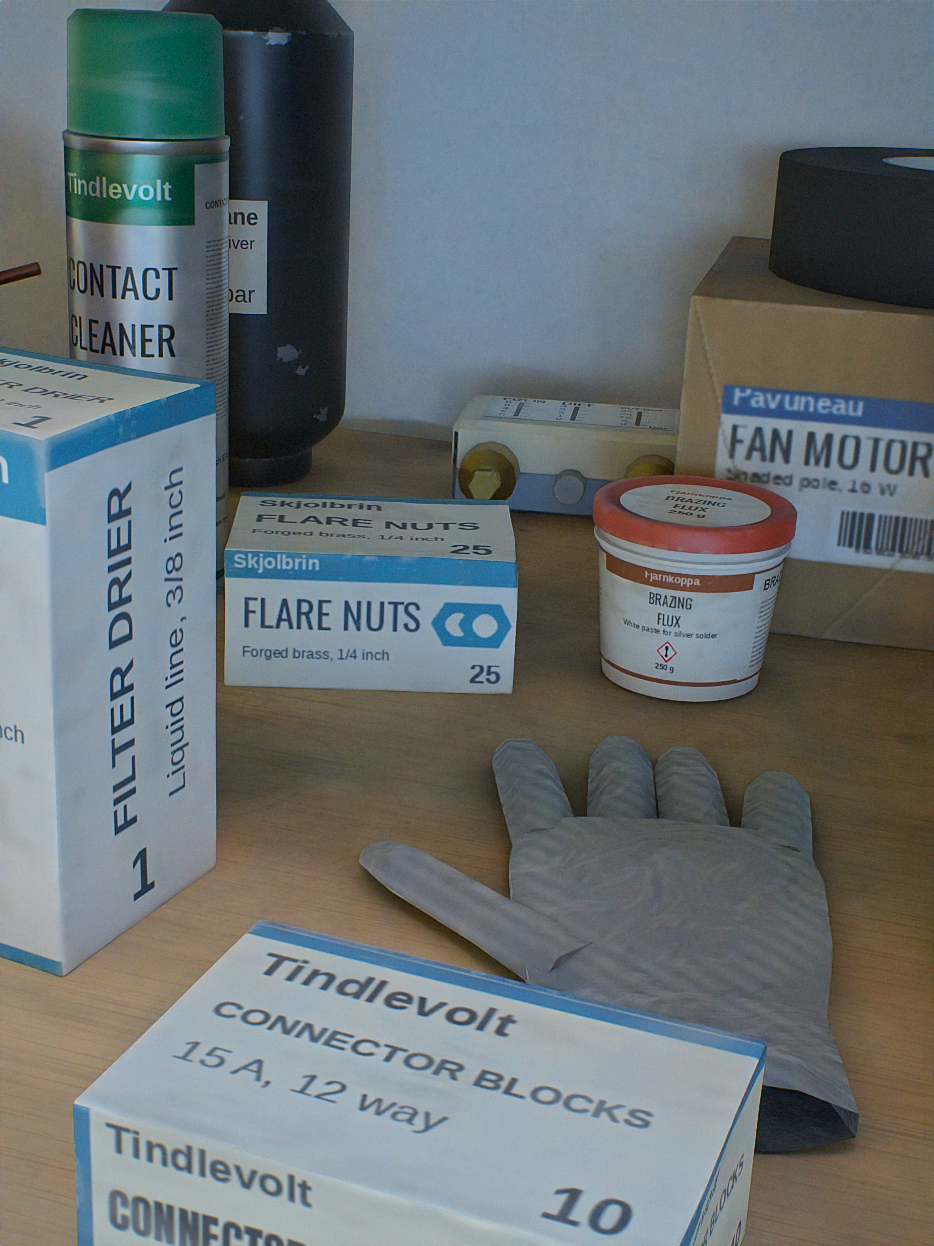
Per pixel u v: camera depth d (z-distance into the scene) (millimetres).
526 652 727
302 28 852
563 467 904
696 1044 373
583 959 476
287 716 653
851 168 743
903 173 731
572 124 1024
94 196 706
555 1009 384
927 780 627
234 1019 374
